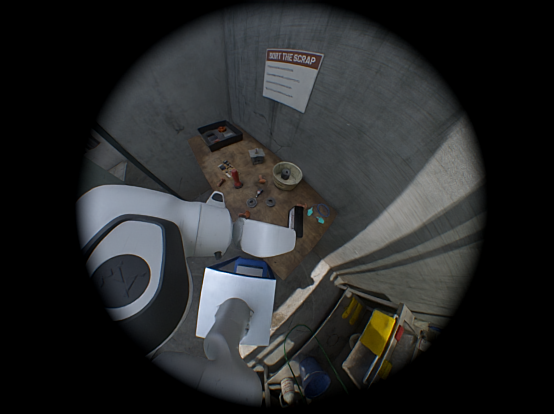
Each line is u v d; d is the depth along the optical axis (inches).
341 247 30.58
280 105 16.90
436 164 5.59
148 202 2.57
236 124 33.66
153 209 2.64
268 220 19.63
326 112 12.46
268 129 24.03
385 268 19.21
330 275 46.35
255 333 11.57
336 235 29.26
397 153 8.76
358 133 11.25
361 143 11.78
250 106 22.49
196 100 19.44
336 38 4.57
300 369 16.33
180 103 16.95
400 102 5.48
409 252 12.49
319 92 10.91
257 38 8.17
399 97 5.26
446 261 6.71
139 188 2.59
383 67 4.37
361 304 33.62
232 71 16.89
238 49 11.25
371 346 10.86
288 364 17.36
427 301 10.38
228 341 5.58
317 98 11.77
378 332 12.59
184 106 18.35
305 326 30.16
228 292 14.30
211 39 8.89
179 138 24.10
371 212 16.47
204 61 12.41
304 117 15.56
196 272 34.65
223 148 26.03
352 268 32.10
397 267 15.95
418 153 6.76
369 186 14.44
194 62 11.29
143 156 17.90
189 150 30.02
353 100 8.88
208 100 21.86
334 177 19.14
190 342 18.83
